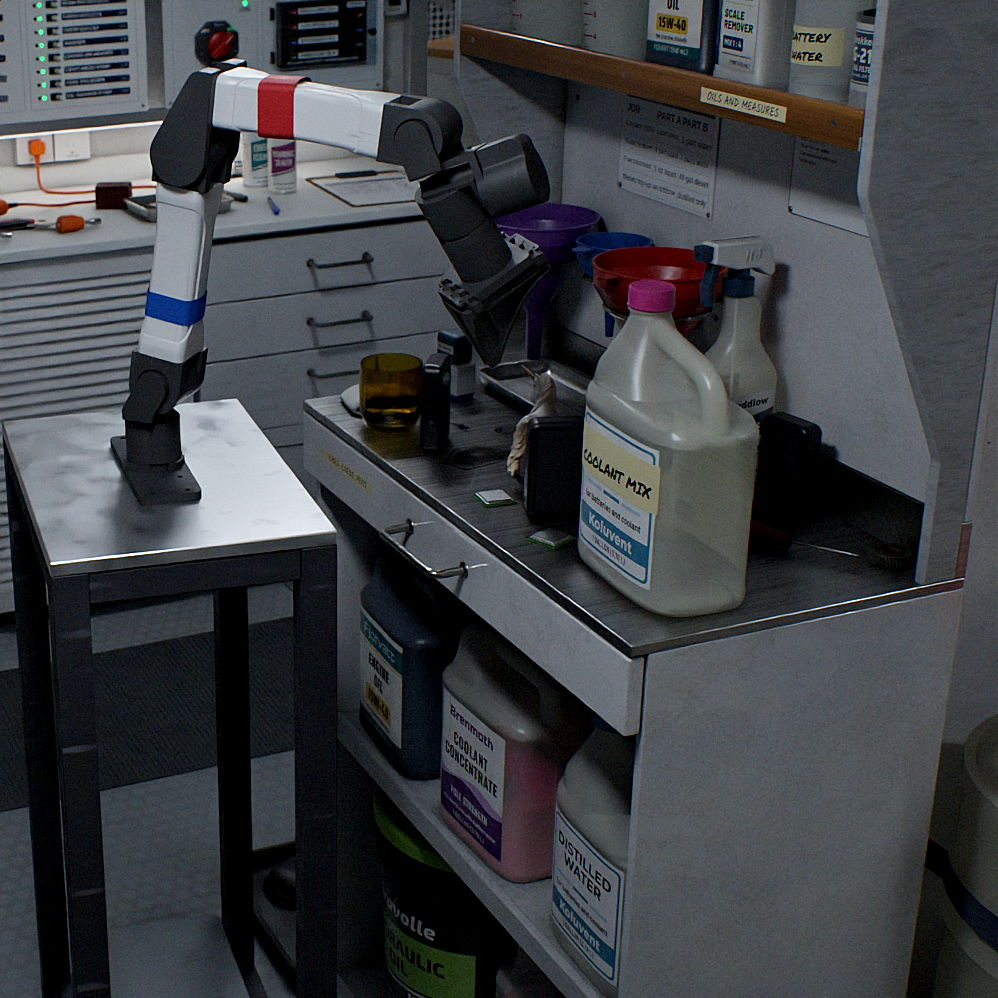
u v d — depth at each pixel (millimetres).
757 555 1760
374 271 3739
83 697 1798
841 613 1659
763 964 1779
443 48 5620
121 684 3515
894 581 1693
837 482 1835
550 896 2007
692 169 1996
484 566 1838
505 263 1721
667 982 1741
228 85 1737
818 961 1805
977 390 1622
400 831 2279
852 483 1813
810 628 1650
